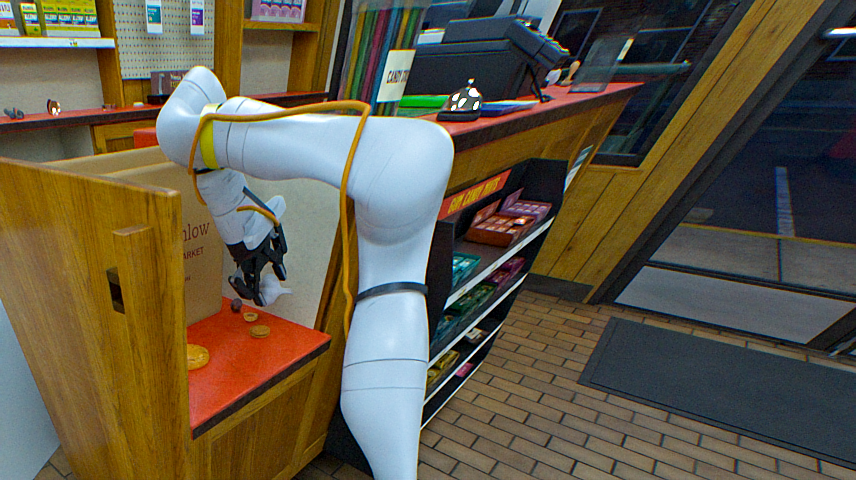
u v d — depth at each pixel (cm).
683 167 172.9
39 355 88.3
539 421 149.5
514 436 143.9
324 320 77.2
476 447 140.4
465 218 100.2
